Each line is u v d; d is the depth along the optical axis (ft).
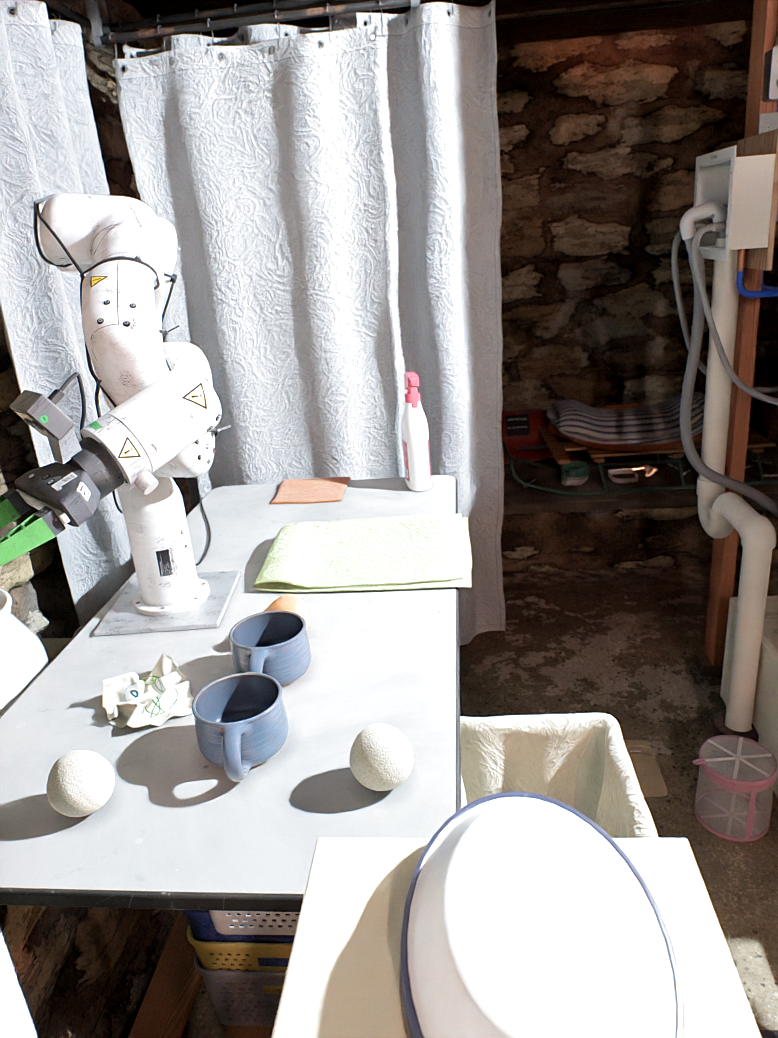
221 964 3.979
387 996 1.172
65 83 5.334
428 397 6.812
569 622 8.422
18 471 5.295
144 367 2.514
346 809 2.501
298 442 6.656
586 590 9.110
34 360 5.011
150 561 3.836
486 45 5.852
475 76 5.960
